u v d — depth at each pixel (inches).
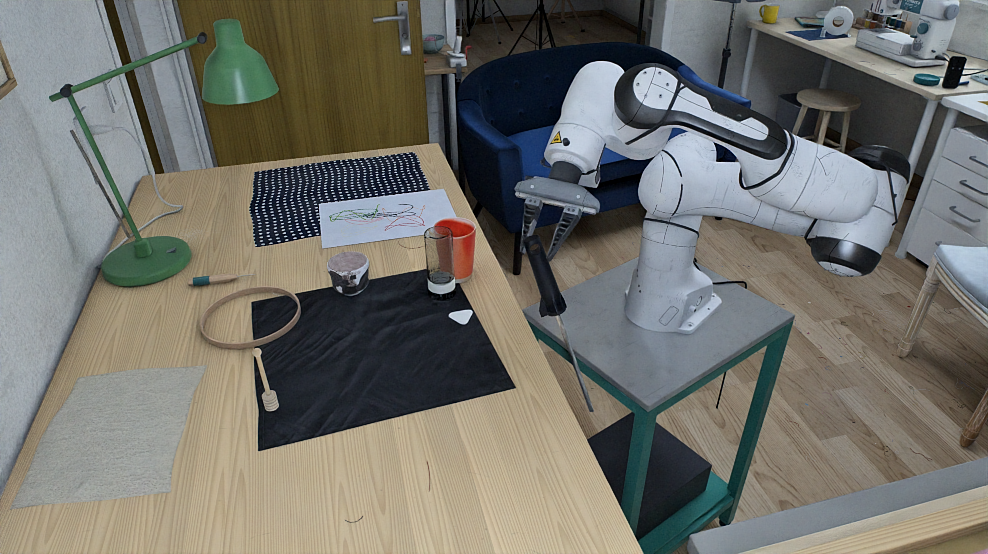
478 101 115.66
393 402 38.97
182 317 46.38
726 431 84.18
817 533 31.26
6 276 38.47
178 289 49.34
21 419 37.73
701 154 48.81
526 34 260.99
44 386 41.09
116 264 50.82
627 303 57.38
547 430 37.03
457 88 125.61
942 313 104.36
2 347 36.88
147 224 57.75
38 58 47.11
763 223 47.01
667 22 146.40
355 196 61.97
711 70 155.94
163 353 43.08
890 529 30.11
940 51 116.57
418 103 109.10
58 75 50.33
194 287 49.54
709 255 120.01
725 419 85.93
